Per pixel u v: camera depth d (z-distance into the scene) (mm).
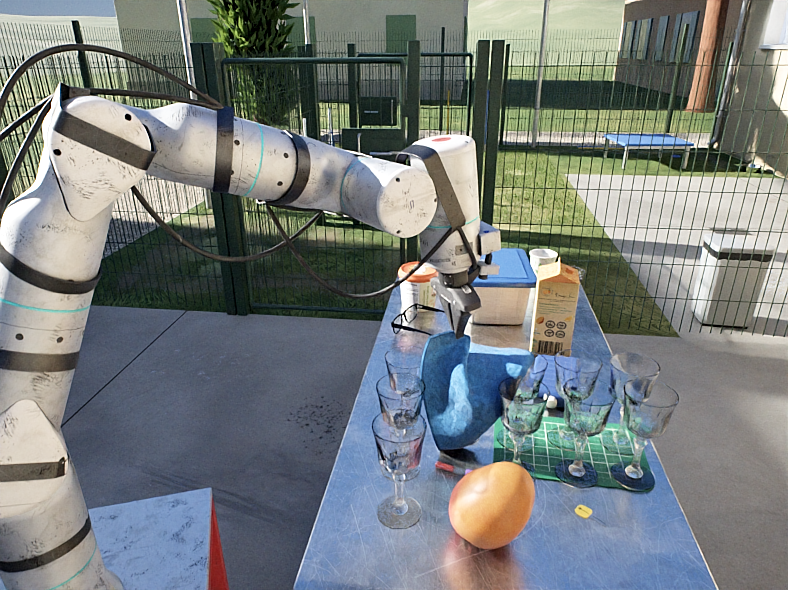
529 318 1526
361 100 4834
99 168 594
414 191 779
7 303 609
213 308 3596
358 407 1155
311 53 4642
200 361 2988
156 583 936
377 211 771
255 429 2452
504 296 1448
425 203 796
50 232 599
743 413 2530
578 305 1600
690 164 7785
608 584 772
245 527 1951
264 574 1776
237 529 1943
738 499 2052
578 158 8264
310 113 4840
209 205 5813
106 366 2949
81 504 817
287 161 771
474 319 1487
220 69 2960
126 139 599
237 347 3125
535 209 5709
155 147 633
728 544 1868
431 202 802
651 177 7042
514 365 951
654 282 3932
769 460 2243
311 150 798
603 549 825
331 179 833
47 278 606
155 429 2457
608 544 833
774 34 7517
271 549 1864
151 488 2128
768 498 2056
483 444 1045
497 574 788
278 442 2370
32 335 621
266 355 3041
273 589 1727
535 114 8955
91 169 590
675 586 768
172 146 696
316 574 790
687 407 2575
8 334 614
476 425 967
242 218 3235
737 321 3255
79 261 628
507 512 761
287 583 1746
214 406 2612
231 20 9467
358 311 3372
